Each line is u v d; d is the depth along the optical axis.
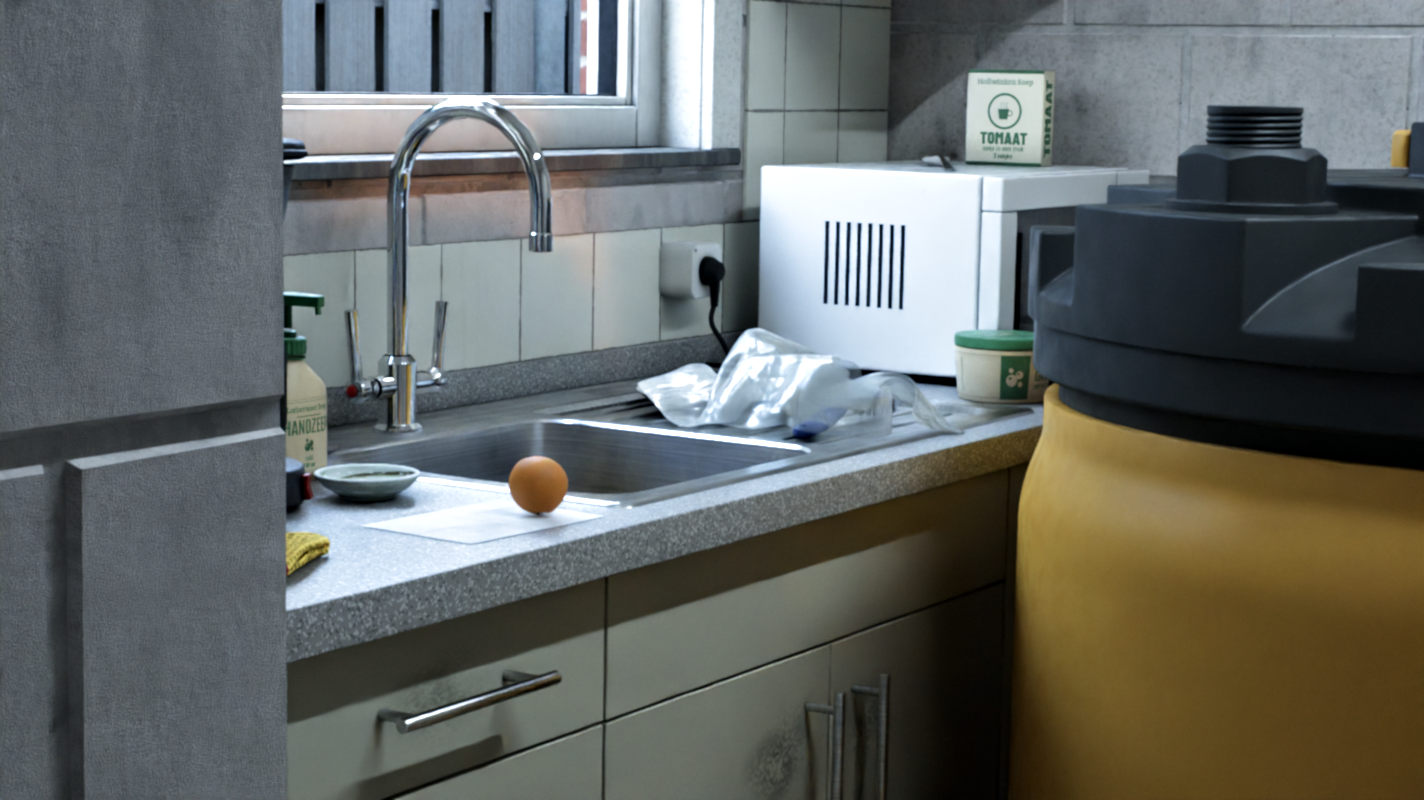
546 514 2.203
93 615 0.914
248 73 0.955
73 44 0.881
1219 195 2.253
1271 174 2.241
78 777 0.917
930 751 2.767
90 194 0.894
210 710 0.969
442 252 2.867
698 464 2.698
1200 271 2.190
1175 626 2.237
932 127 3.682
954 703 2.806
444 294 2.877
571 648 2.171
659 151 3.182
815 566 2.516
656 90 3.318
